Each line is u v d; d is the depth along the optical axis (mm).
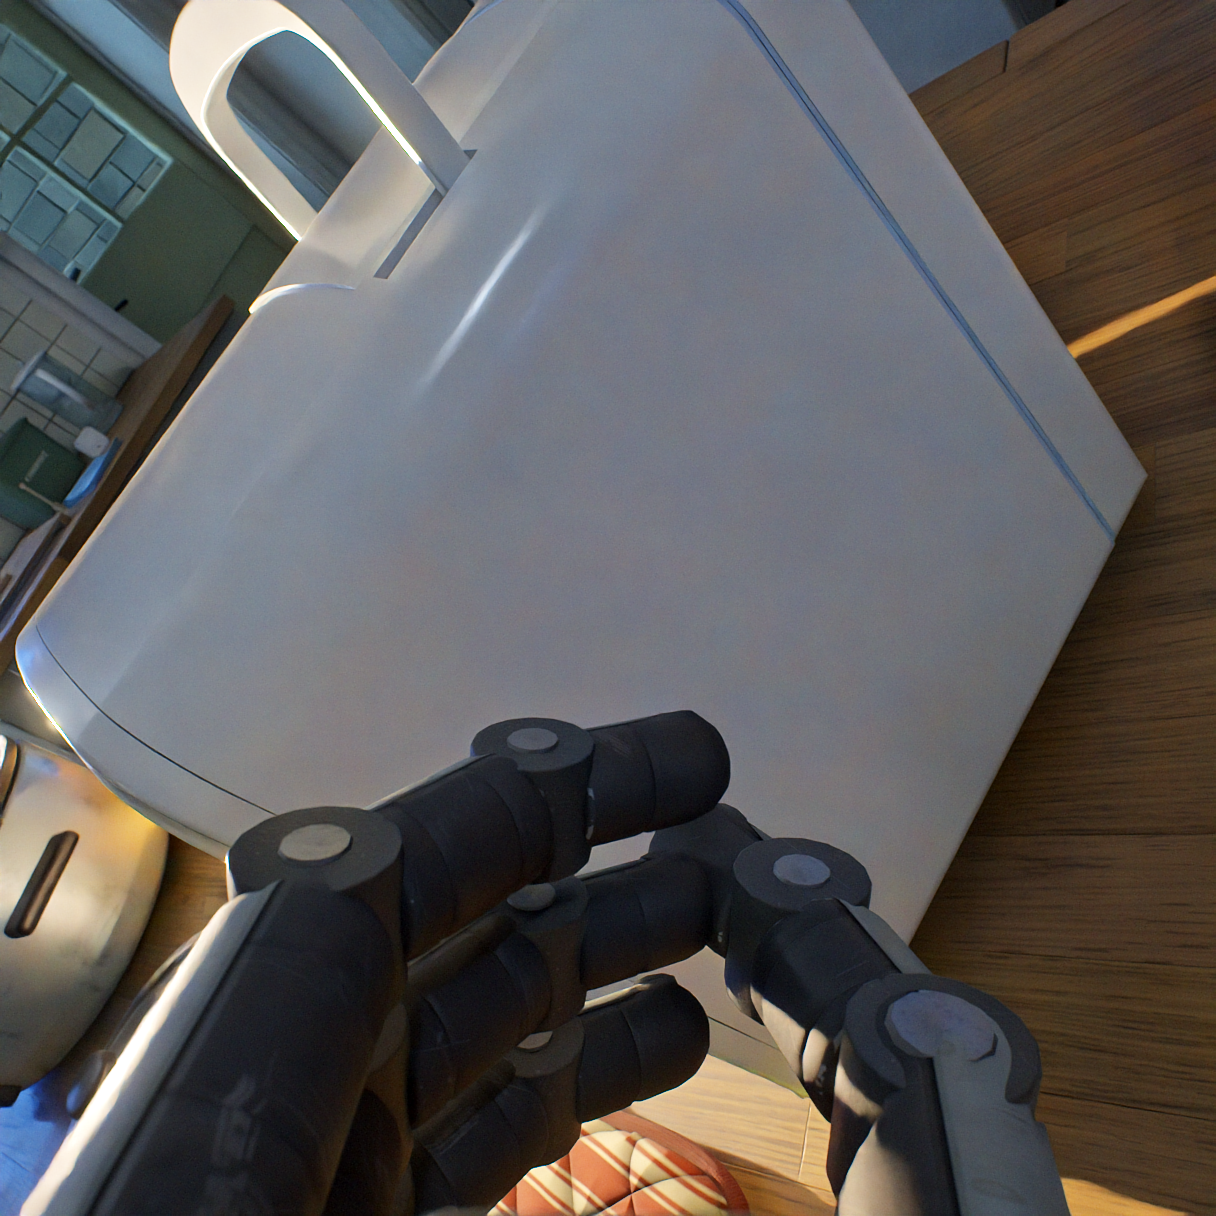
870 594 313
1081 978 330
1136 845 340
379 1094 107
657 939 140
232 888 99
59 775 829
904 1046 108
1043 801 371
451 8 3235
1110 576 401
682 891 144
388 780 233
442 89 280
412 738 235
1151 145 517
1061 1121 312
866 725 322
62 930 766
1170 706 357
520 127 243
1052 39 630
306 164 3549
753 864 144
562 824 127
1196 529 387
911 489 315
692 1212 352
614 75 243
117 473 2321
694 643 277
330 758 224
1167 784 344
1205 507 389
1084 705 380
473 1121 130
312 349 244
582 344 242
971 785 359
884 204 288
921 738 339
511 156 240
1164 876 329
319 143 3629
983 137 624
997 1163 94
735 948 142
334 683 222
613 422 250
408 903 105
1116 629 387
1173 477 406
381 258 248
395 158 274
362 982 90
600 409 248
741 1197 356
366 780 230
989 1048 108
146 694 214
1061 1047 323
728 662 285
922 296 303
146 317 3327
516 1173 132
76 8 3209
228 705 213
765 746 299
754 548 283
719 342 264
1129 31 580
